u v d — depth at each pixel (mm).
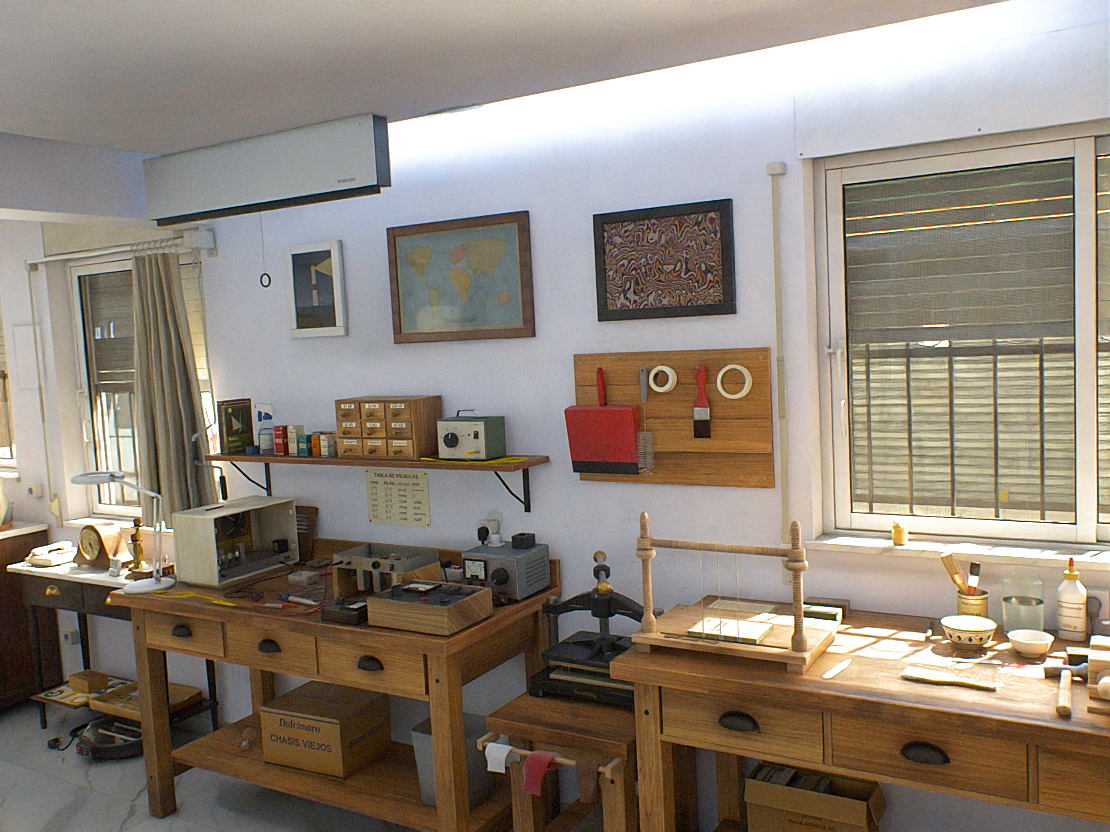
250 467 4086
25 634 4769
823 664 2388
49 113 2878
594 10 2198
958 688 2193
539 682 2956
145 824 3590
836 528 2960
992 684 2206
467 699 3614
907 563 2750
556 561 3305
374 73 2627
